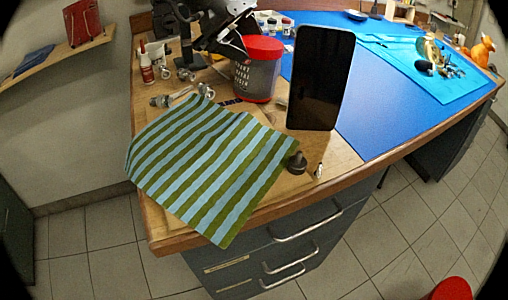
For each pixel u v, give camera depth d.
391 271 0.903
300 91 0.327
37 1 0.446
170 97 0.401
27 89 0.613
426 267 0.881
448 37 0.907
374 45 0.668
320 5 0.929
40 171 0.847
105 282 0.828
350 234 1.069
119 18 0.668
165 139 0.348
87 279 0.814
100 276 0.843
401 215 1.124
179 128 0.364
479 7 1.506
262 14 0.786
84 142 0.898
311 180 0.304
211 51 0.328
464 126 0.915
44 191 0.920
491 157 1.426
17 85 0.573
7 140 0.655
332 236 0.613
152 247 0.236
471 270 0.786
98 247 0.951
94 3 0.514
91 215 1.074
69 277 0.792
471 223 1.011
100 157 0.986
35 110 0.683
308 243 0.552
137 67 0.529
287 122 0.364
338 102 0.337
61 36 0.588
